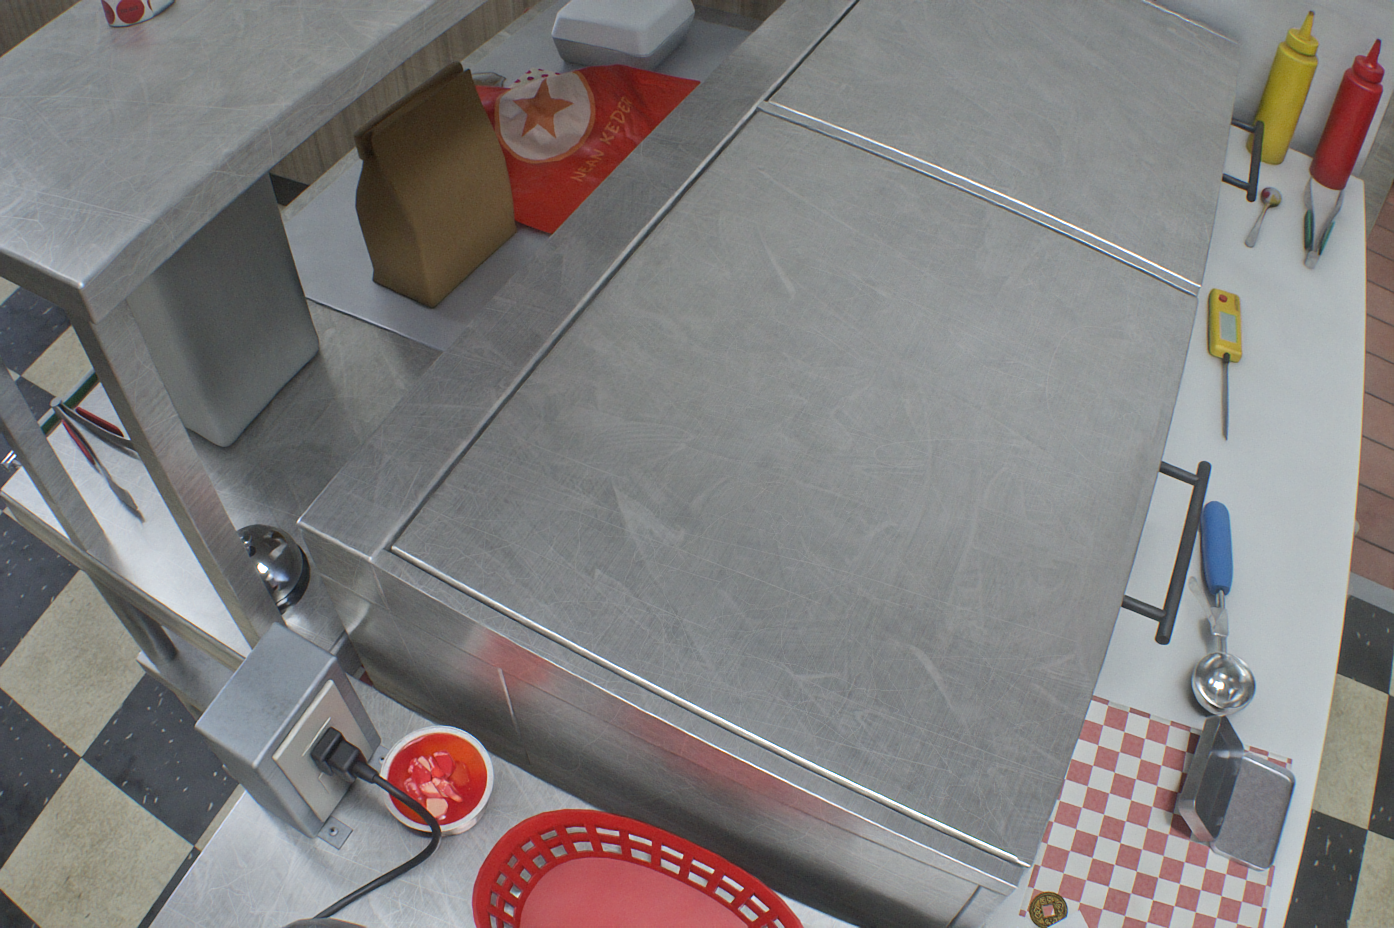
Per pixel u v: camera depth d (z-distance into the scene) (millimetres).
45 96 631
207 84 620
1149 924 719
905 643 717
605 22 1359
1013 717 690
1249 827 762
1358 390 1064
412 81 2157
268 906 728
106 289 519
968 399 849
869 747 670
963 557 761
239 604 755
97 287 512
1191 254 994
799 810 676
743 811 719
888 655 710
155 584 905
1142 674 855
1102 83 1167
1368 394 2298
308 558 927
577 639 698
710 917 726
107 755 1728
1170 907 726
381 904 736
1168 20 1301
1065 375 876
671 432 803
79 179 562
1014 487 802
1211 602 898
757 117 1043
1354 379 1075
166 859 1615
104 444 1008
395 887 745
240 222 903
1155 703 838
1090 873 748
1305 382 1069
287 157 2541
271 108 596
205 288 894
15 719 1758
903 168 1017
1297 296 1159
